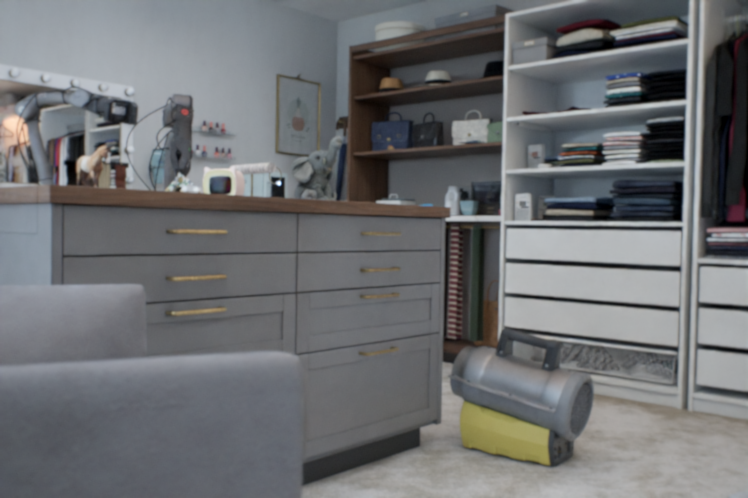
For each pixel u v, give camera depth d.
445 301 5.009
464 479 2.430
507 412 2.658
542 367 2.625
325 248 2.295
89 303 1.070
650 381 3.667
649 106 3.543
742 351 3.469
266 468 0.530
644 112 3.693
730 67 3.309
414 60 5.039
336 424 2.365
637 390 3.602
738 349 3.542
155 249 1.852
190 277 1.886
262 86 5.190
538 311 3.954
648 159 3.572
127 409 0.485
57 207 1.663
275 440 0.533
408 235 2.597
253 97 5.134
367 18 5.515
